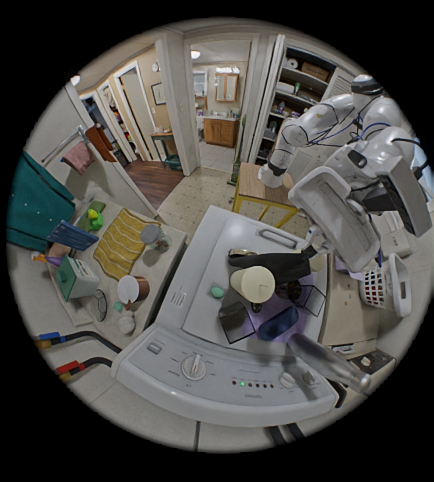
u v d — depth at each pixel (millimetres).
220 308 288
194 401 80
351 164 75
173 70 412
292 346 204
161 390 83
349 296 309
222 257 357
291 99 844
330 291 331
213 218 444
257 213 1594
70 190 344
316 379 122
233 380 148
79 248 311
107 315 250
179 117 960
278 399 88
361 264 96
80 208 460
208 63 832
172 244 402
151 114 1084
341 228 107
